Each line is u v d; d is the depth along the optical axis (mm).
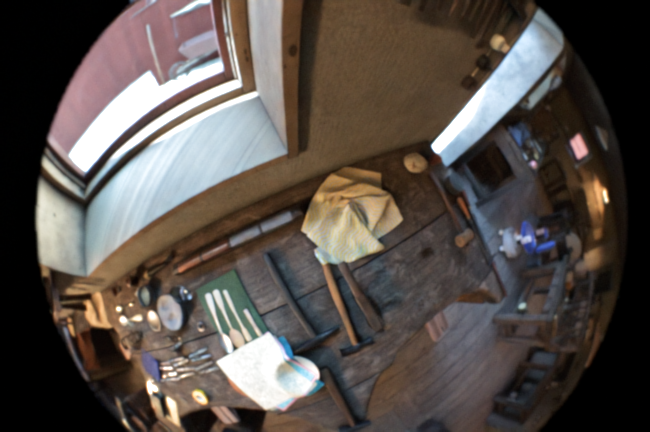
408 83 371
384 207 617
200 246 519
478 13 120
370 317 481
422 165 679
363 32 200
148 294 411
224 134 429
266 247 555
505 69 632
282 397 400
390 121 523
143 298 396
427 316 555
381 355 497
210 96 424
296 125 357
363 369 475
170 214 362
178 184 369
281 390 397
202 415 434
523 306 1163
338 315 524
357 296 495
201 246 519
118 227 295
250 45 327
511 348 1266
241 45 313
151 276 444
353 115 426
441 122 678
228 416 327
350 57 250
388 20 179
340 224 586
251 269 528
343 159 633
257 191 545
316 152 514
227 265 518
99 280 284
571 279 633
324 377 433
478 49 255
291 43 177
